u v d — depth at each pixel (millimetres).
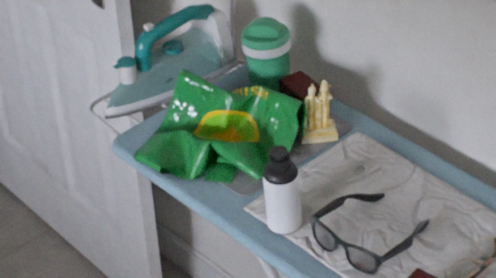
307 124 2017
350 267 1796
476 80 1919
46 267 3071
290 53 2271
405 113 2096
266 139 2028
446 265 1790
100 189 2806
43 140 2937
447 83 1975
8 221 3219
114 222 2852
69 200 2985
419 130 2089
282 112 2005
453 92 1975
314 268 1800
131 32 2382
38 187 3117
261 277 2779
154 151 2005
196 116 2073
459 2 1863
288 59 2115
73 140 2798
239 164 1954
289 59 2125
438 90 2001
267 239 1855
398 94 2086
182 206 2910
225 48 2213
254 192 1942
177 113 2085
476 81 1920
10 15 2753
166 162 1985
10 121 3067
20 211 3250
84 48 2527
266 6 2256
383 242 1835
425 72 2004
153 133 2076
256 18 2097
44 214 3177
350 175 1965
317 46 2196
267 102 2024
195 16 2164
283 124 2008
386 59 2065
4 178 3297
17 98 2955
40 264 3081
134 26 2669
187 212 2905
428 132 2073
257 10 2285
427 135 2079
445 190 1924
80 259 3091
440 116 2029
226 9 2362
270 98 2014
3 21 2802
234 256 2830
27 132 3008
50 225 3179
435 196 1914
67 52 2599
